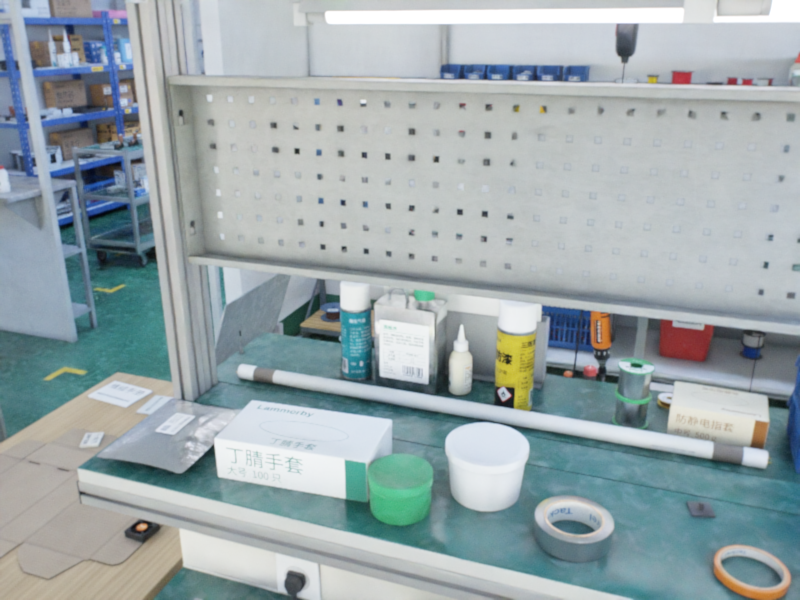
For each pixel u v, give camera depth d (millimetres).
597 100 981
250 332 1831
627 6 1146
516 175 1051
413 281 1140
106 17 6989
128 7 1088
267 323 1915
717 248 991
